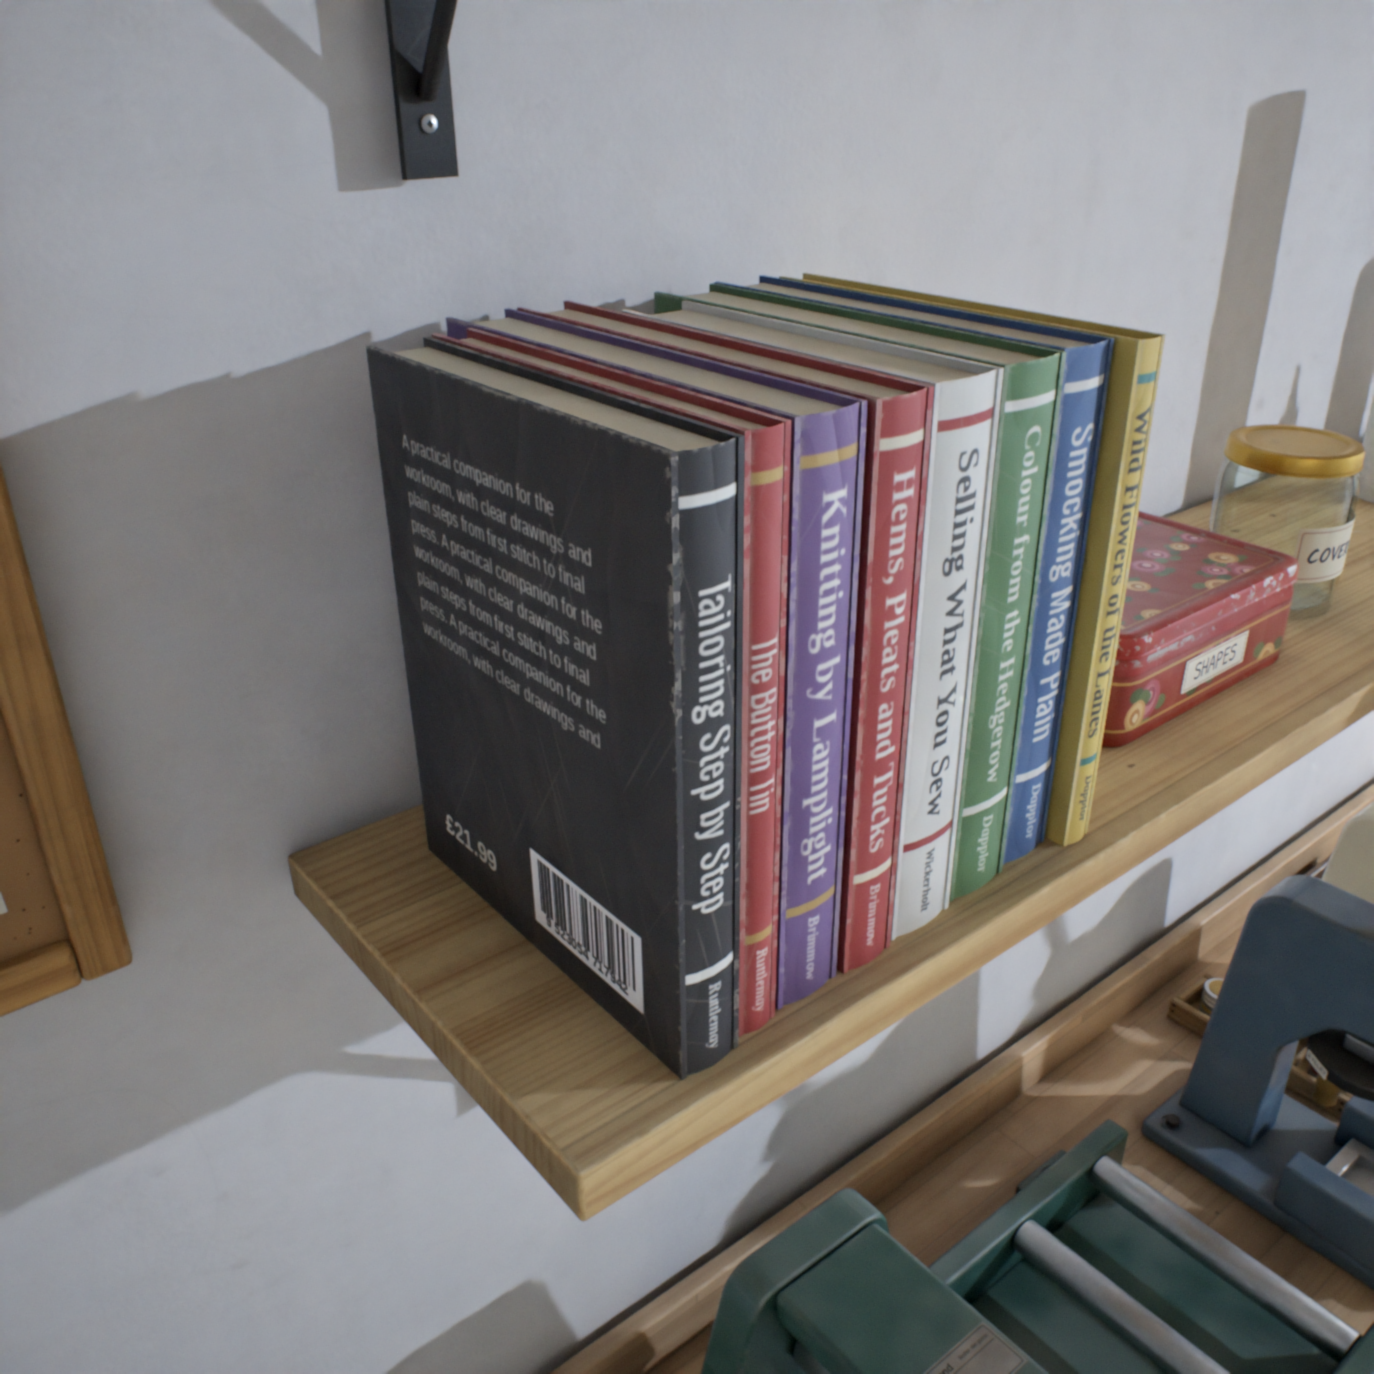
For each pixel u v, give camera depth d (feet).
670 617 1.118
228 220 1.448
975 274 2.306
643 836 1.272
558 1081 1.365
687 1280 2.811
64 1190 1.761
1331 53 2.814
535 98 1.637
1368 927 2.850
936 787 1.507
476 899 1.661
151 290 1.422
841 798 1.395
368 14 1.465
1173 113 2.516
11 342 1.350
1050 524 1.501
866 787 1.410
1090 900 3.546
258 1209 2.001
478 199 1.636
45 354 1.375
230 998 1.827
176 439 1.499
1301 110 2.816
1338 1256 2.978
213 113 1.397
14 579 1.382
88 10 1.285
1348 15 2.805
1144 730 2.025
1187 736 2.033
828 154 1.984
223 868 1.745
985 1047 3.451
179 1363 2.008
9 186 1.296
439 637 1.524
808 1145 3.029
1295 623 2.428
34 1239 1.757
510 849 1.543
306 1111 1.994
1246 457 2.371
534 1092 1.350
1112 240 2.534
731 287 1.781
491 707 1.466
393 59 1.458
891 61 1.999
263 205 1.467
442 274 1.642
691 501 1.076
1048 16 2.190
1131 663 1.934
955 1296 2.218
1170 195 2.608
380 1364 2.321
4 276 1.323
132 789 1.619
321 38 1.441
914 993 1.543
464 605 1.442
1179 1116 3.363
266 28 1.400
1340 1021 2.926
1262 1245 3.058
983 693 1.518
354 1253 2.174
